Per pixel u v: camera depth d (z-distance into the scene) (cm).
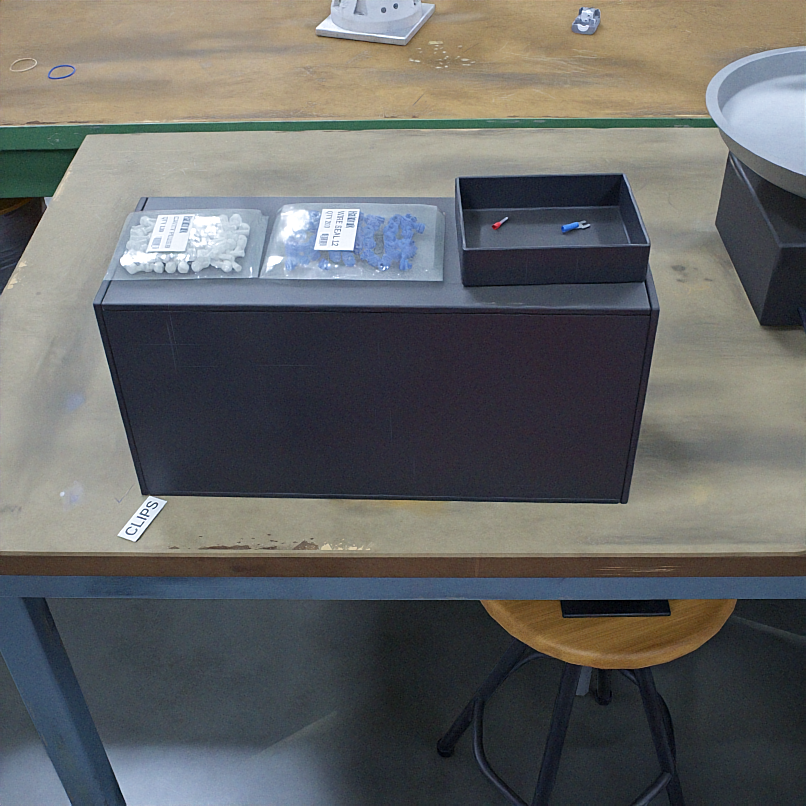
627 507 91.3
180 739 173.8
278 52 166.3
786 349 107.3
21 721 176.8
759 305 108.7
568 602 118.1
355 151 140.8
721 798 163.8
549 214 87.6
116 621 192.3
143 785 167.6
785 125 110.1
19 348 110.1
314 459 89.6
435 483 90.9
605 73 157.9
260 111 150.6
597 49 164.7
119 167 139.1
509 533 89.4
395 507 91.9
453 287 80.5
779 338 108.7
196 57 165.6
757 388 102.8
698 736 172.1
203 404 86.1
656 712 139.4
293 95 154.3
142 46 169.6
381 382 83.8
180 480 92.1
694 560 87.9
